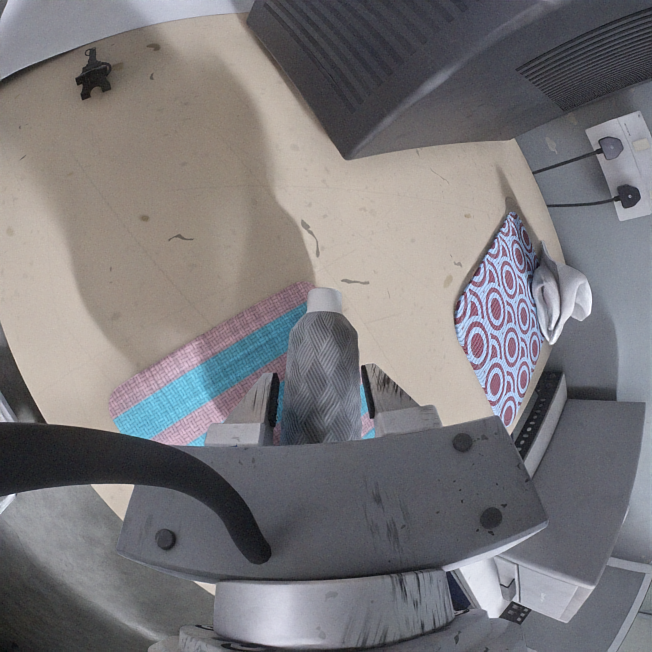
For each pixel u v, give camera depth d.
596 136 0.263
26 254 0.087
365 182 0.188
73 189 0.100
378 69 0.106
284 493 0.067
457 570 0.332
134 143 0.116
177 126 0.128
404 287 0.195
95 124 0.102
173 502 0.063
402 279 0.195
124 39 0.101
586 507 0.283
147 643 0.493
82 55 0.087
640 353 0.370
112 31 0.094
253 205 0.149
